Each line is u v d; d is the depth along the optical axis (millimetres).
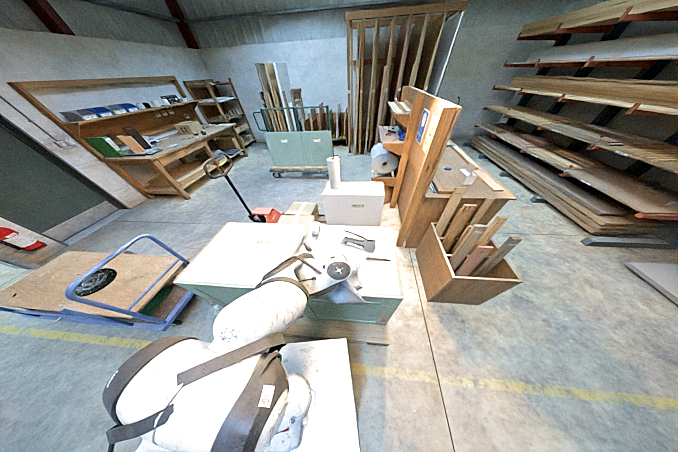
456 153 2208
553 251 2025
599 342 1366
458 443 1034
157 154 2716
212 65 4348
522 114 3145
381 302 995
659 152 1758
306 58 4097
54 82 2233
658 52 1871
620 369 1244
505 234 2255
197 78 4208
